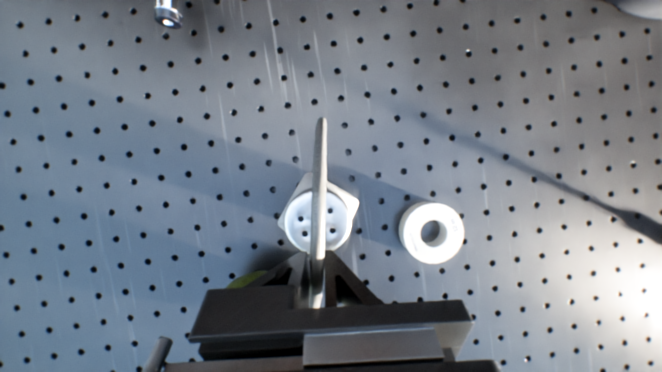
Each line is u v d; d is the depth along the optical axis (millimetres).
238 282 201
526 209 254
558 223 256
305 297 118
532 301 258
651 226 259
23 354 245
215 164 243
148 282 246
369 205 249
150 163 241
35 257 241
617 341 263
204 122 241
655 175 257
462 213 254
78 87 237
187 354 249
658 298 262
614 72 251
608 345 263
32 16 233
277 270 117
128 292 250
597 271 259
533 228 255
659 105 254
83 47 240
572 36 249
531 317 259
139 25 236
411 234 235
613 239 258
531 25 247
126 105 238
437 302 83
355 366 75
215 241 246
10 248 240
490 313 257
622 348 263
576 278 259
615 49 251
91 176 240
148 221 243
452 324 78
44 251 241
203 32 238
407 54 245
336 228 152
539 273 257
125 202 242
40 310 243
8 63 234
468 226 253
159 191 242
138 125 240
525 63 248
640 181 257
